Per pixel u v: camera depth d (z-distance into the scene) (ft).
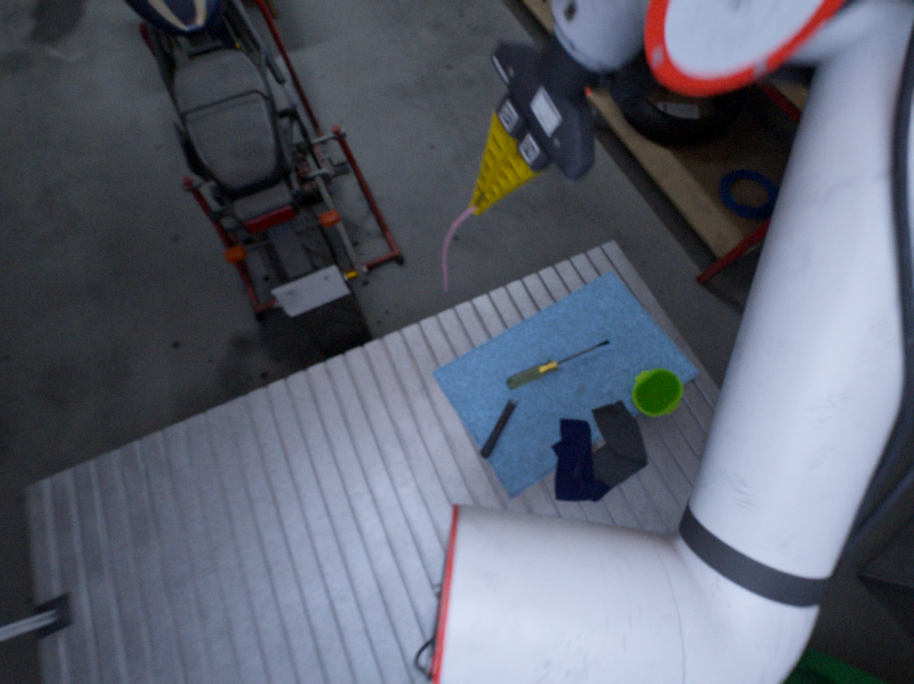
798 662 3.939
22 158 6.798
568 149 1.115
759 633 0.713
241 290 5.944
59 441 5.185
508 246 6.217
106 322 5.762
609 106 6.440
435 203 6.495
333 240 6.248
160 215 6.403
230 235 6.145
